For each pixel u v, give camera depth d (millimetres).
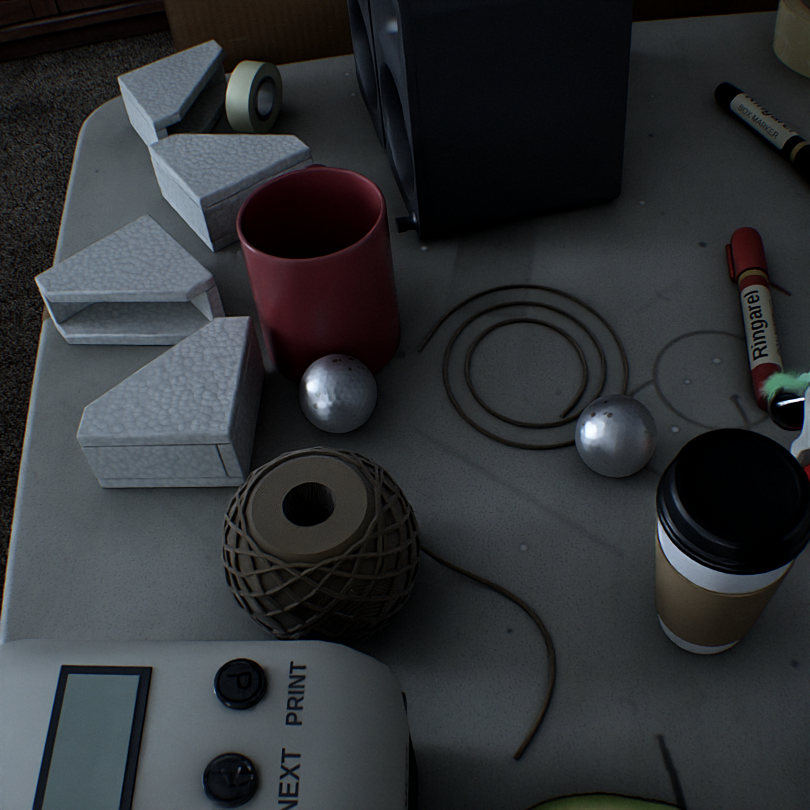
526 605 486
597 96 603
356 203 577
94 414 529
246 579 444
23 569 523
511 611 488
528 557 507
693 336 595
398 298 634
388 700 361
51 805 324
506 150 618
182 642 372
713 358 583
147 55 2338
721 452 407
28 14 2279
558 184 648
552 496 530
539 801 425
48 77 2320
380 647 481
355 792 328
